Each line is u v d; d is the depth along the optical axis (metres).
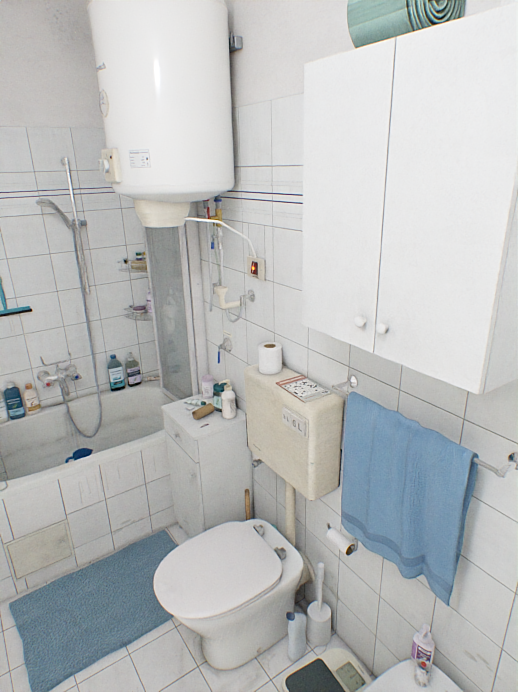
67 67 2.249
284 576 1.716
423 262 0.923
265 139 1.582
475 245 0.825
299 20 1.339
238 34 1.586
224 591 1.604
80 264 2.543
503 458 1.105
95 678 1.786
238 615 1.600
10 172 2.239
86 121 2.363
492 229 0.793
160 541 2.417
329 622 1.863
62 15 2.178
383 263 1.009
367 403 1.330
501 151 0.752
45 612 2.044
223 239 1.971
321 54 1.299
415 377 1.273
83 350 2.692
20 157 2.243
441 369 0.945
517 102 0.716
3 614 2.054
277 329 1.784
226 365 2.217
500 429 1.095
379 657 1.714
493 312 0.829
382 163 0.951
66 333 2.609
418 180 0.891
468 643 1.332
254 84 1.575
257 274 1.794
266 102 1.533
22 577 2.134
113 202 2.545
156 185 1.499
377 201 0.984
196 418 2.121
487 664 1.291
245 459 2.187
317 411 1.467
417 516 1.264
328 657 1.790
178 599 1.581
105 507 2.277
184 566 1.707
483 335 0.851
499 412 1.087
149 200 1.603
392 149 0.924
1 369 2.473
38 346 2.545
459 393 1.167
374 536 1.416
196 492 2.110
